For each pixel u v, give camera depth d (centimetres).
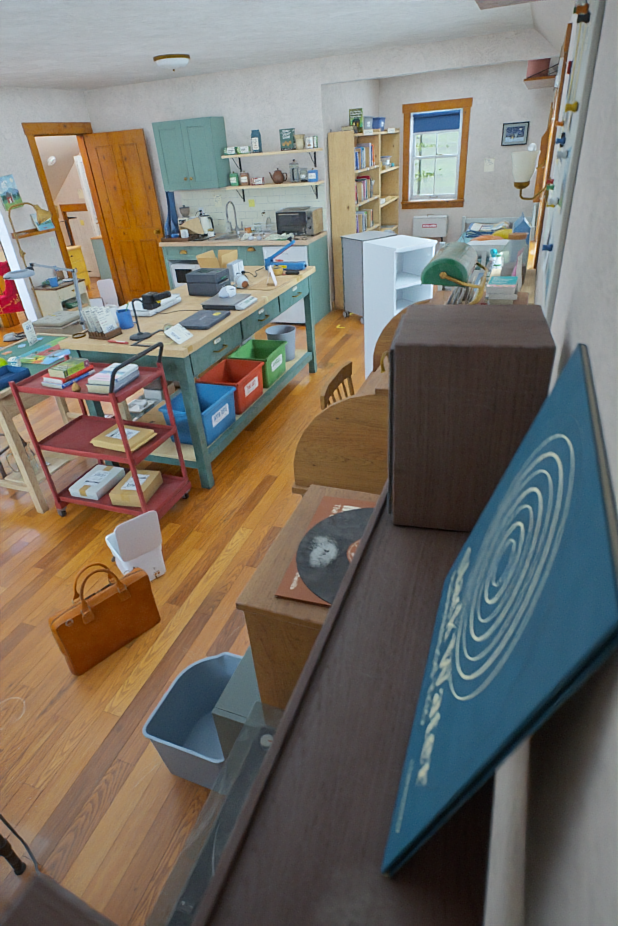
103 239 682.1
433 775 35.4
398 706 50.0
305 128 544.1
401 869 38.9
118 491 289.9
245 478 330.4
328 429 166.8
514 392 58.8
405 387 61.8
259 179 567.8
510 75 642.3
